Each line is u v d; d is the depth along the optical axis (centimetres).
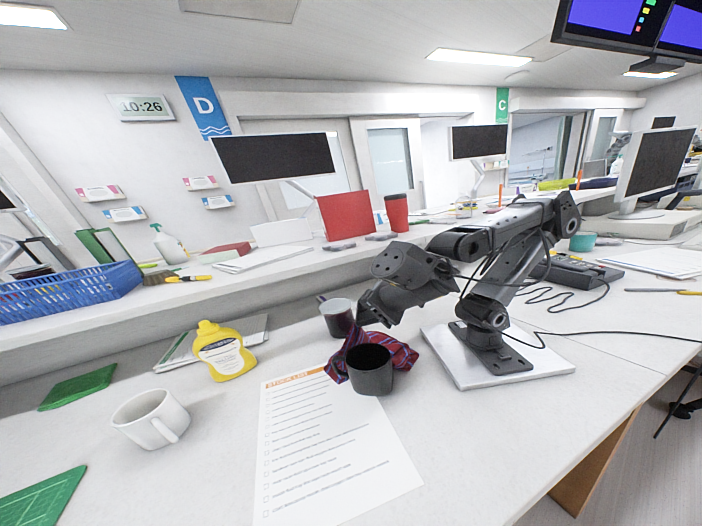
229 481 33.7
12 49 138.2
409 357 52.6
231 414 44.9
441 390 43.3
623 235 107.7
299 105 213.6
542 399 38.8
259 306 88.7
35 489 36.3
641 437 88.0
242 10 134.8
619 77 350.2
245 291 84.6
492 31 190.6
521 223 38.1
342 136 248.2
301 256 74.7
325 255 71.2
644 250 91.2
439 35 185.4
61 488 35.9
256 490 32.1
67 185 180.8
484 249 36.3
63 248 188.9
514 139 651.0
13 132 158.8
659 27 138.1
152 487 34.5
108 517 31.6
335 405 43.4
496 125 145.3
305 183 250.1
